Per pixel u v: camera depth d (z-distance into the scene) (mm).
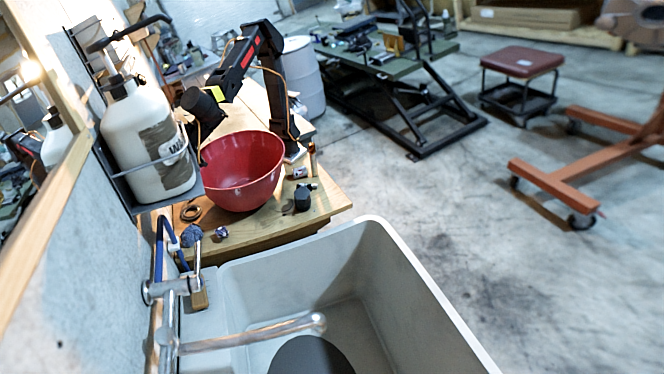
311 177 615
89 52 446
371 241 431
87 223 361
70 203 343
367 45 1394
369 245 438
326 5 4535
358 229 448
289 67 1927
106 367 268
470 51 1015
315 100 1923
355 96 1812
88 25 561
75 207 350
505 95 566
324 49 1865
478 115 706
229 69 572
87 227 357
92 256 340
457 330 146
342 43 1711
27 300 219
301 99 1977
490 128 630
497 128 589
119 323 332
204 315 522
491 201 473
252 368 535
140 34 1606
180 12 6187
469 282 399
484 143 630
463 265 456
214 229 693
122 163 475
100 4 1215
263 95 1161
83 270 310
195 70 2181
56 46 503
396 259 334
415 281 265
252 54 596
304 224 527
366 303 449
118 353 300
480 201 523
